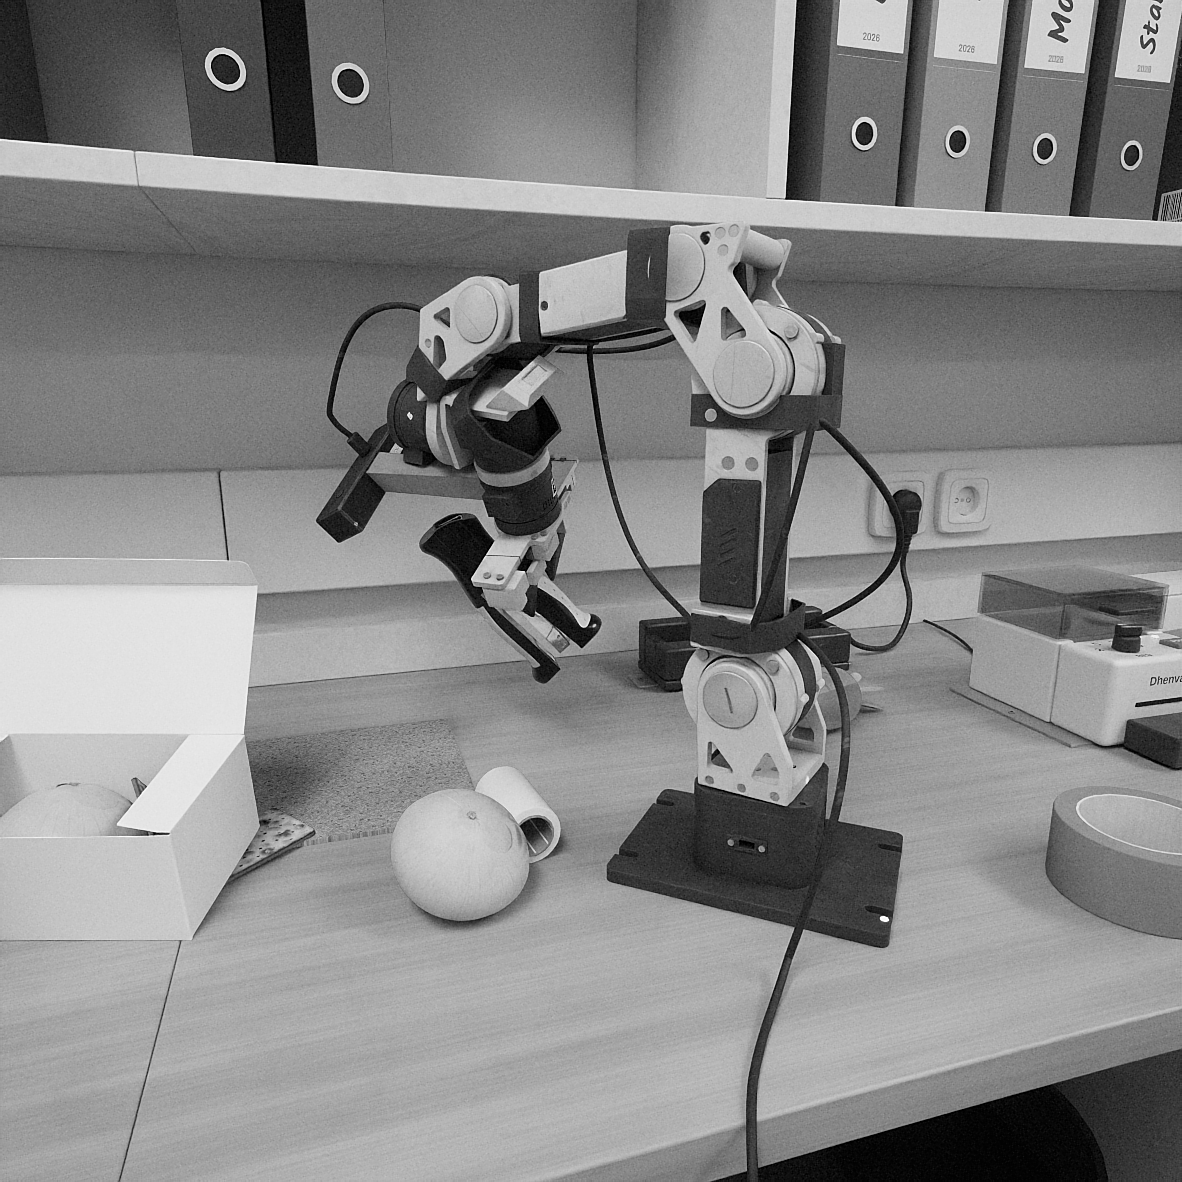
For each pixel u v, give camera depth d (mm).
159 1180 360
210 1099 399
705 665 551
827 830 458
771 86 675
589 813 661
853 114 709
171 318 858
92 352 845
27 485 812
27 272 815
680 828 619
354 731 810
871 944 504
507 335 577
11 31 711
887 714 861
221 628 599
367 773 721
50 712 589
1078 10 748
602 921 527
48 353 834
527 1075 411
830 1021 445
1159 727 752
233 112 580
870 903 530
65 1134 382
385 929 521
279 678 949
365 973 482
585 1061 419
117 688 591
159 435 878
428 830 512
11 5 718
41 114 772
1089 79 791
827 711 767
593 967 486
